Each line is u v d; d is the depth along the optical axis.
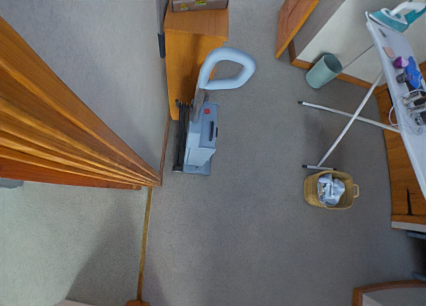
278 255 1.325
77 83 0.223
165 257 1.233
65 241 1.164
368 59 1.474
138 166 0.590
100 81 0.288
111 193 1.289
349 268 1.357
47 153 0.182
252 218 1.370
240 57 0.370
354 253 1.394
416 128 0.701
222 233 1.319
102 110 0.313
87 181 0.516
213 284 1.224
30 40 0.130
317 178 1.299
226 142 1.486
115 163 0.369
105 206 1.262
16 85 0.116
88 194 1.265
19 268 1.057
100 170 0.334
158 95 0.885
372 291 1.236
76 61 0.211
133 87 0.475
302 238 1.377
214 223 1.329
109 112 0.344
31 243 1.117
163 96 1.061
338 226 1.436
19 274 1.046
